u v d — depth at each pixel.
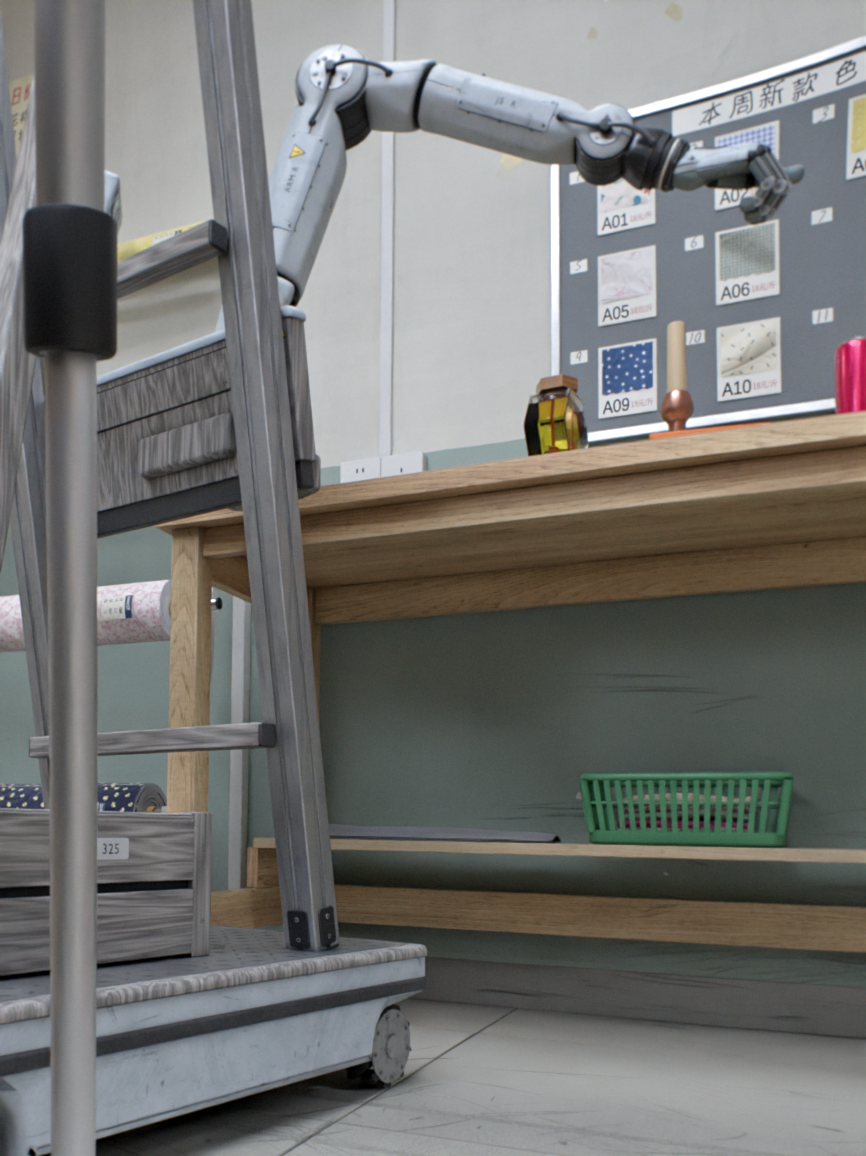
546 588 1.937
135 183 2.453
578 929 1.880
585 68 2.018
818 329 1.809
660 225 1.931
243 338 1.222
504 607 1.969
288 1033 1.148
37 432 1.490
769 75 1.862
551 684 1.981
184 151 2.400
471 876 2.026
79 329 0.325
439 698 2.072
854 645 1.771
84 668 0.352
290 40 2.298
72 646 0.349
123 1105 0.961
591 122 1.371
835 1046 1.668
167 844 1.165
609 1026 1.807
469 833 1.911
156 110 2.440
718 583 1.813
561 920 1.893
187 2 2.419
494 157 2.086
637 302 1.939
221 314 1.452
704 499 1.403
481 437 2.066
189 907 1.190
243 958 1.186
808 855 1.527
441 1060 1.508
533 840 1.722
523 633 2.009
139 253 1.253
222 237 1.196
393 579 2.057
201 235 1.191
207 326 2.348
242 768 2.205
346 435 2.189
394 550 1.847
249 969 1.104
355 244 2.205
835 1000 1.752
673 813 1.619
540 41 2.059
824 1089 1.374
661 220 1.931
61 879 0.366
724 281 1.877
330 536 1.628
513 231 2.061
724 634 1.858
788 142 1.847
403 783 2.094
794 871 1.791
